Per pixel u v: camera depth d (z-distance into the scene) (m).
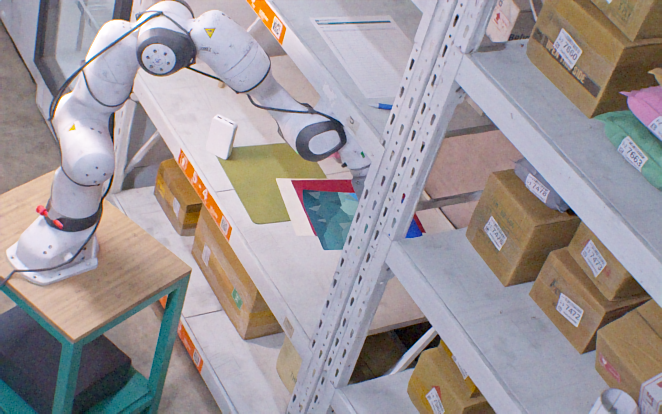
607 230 1.820
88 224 2.737
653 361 2.042
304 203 3.064
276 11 2.591
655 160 1.865
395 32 2.652
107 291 2.760
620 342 2.073
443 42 2.099
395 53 2.583
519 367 2.155
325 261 2.925
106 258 2.841
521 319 2.256
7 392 3.030
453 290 2.270
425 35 2.138
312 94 3.465
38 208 2.721
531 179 2.258
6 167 3.899
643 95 1.896
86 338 2.670
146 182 3.808
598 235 1.839
